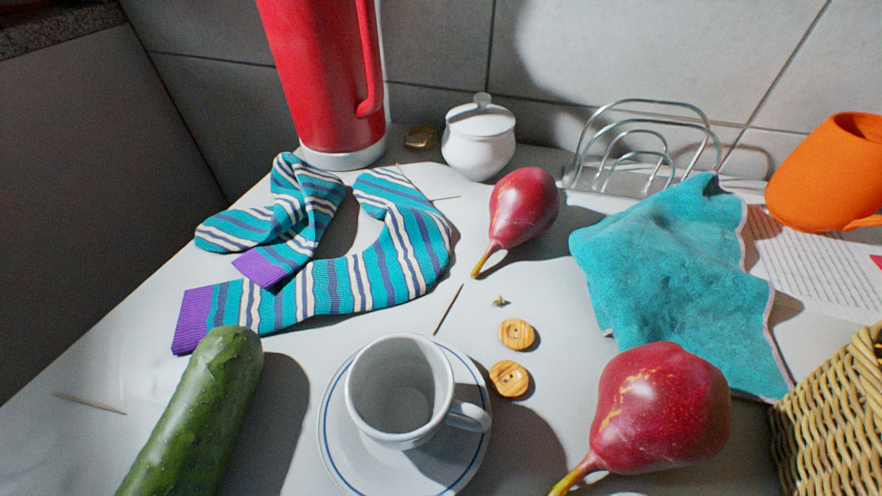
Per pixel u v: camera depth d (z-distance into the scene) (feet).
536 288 1.056
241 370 0.766
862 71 1.121
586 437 0.775
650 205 1.170
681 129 1.405
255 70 1.880
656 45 1.250
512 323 0.954
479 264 1.080
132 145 2.084
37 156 1.706
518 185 1.063
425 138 1.672
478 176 1.377
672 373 0.650
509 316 0.991
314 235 1.107
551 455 0.752
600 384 0.752
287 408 0.828
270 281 1.019
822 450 0.609
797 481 0.653
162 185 2.305
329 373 0.885
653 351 0.706
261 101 2.011
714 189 1.204
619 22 1.239
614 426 0.674
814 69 1.155
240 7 1.664
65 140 1.790
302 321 0.990
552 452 0.756
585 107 1.471
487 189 1.393
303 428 0.797
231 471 0.741
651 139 1.467
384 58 1.604
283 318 0.962
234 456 0.760
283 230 1.170
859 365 0.572
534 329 0.961
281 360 0.911
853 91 1.161
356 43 1.192
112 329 0.982
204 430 0.671
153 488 0.596
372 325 0.978
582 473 0.687
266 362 0.908
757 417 0.798
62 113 1.756
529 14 1.309
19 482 0.734
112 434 0.795
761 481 0.714
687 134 1.410
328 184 1.268
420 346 0.748
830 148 1.034
